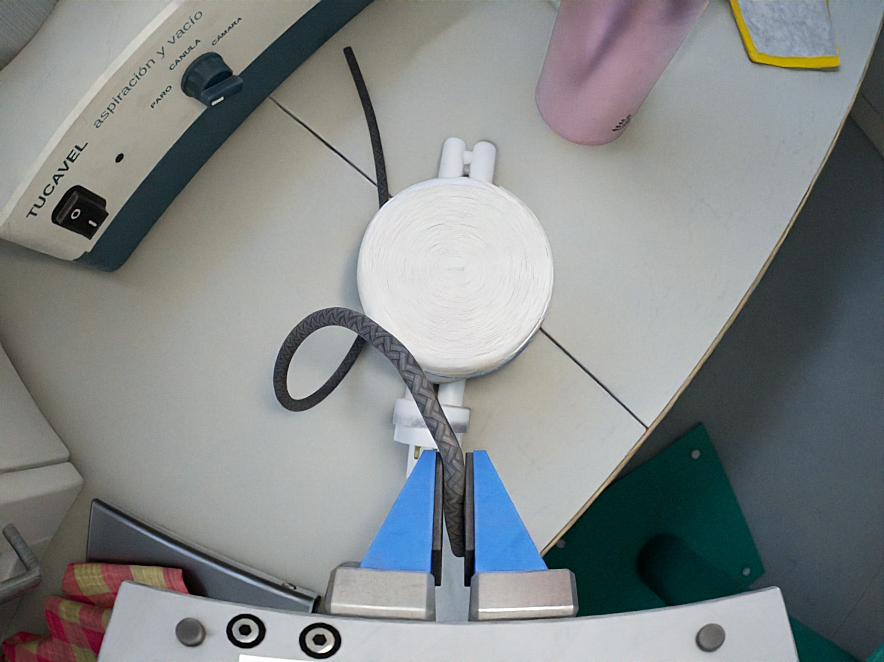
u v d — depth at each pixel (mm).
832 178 1212
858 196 1207
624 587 1133
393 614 106
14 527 213
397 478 291
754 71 306
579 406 292
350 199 303
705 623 89
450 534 155
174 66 215
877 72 1000
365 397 294
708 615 90
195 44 215
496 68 308
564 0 206
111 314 301
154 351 298
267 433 294
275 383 213
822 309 1185
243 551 289
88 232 234
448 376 227
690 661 83
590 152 302
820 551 1134
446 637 92
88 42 184
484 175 275
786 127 302
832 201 1207
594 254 298
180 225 304
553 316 296
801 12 290
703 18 310
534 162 302
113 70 184
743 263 296
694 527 1140
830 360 1175
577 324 295
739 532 1135
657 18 172
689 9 165
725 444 1167
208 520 290
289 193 304
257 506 291
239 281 300
